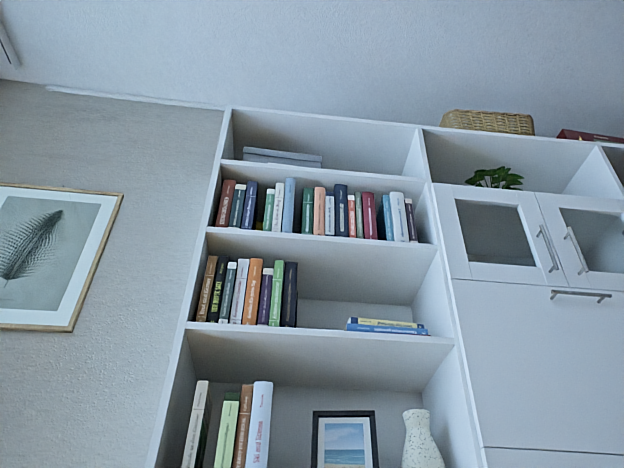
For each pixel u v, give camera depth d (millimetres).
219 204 1397
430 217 1453
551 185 1917
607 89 2117
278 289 1226
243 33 1911
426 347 1187
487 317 1209
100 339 1415
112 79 2071
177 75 2054
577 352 1179
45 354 1369
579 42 1950
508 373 1120
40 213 1654
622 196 1604
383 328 1242
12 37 1937
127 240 1645
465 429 1076
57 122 1959
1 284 1472
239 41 1937
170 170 1875
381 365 1267
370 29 1899
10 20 1886
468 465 1048
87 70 2040
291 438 1283
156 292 1534
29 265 1524
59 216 1656
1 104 1980
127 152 1906
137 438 1261
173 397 1045
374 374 1311
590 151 1785
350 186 1540
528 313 1233
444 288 1280
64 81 2081
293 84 2085
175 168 1885
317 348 1191
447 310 1245
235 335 1138
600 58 2005
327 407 1346
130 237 1654
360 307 1564
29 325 1395
